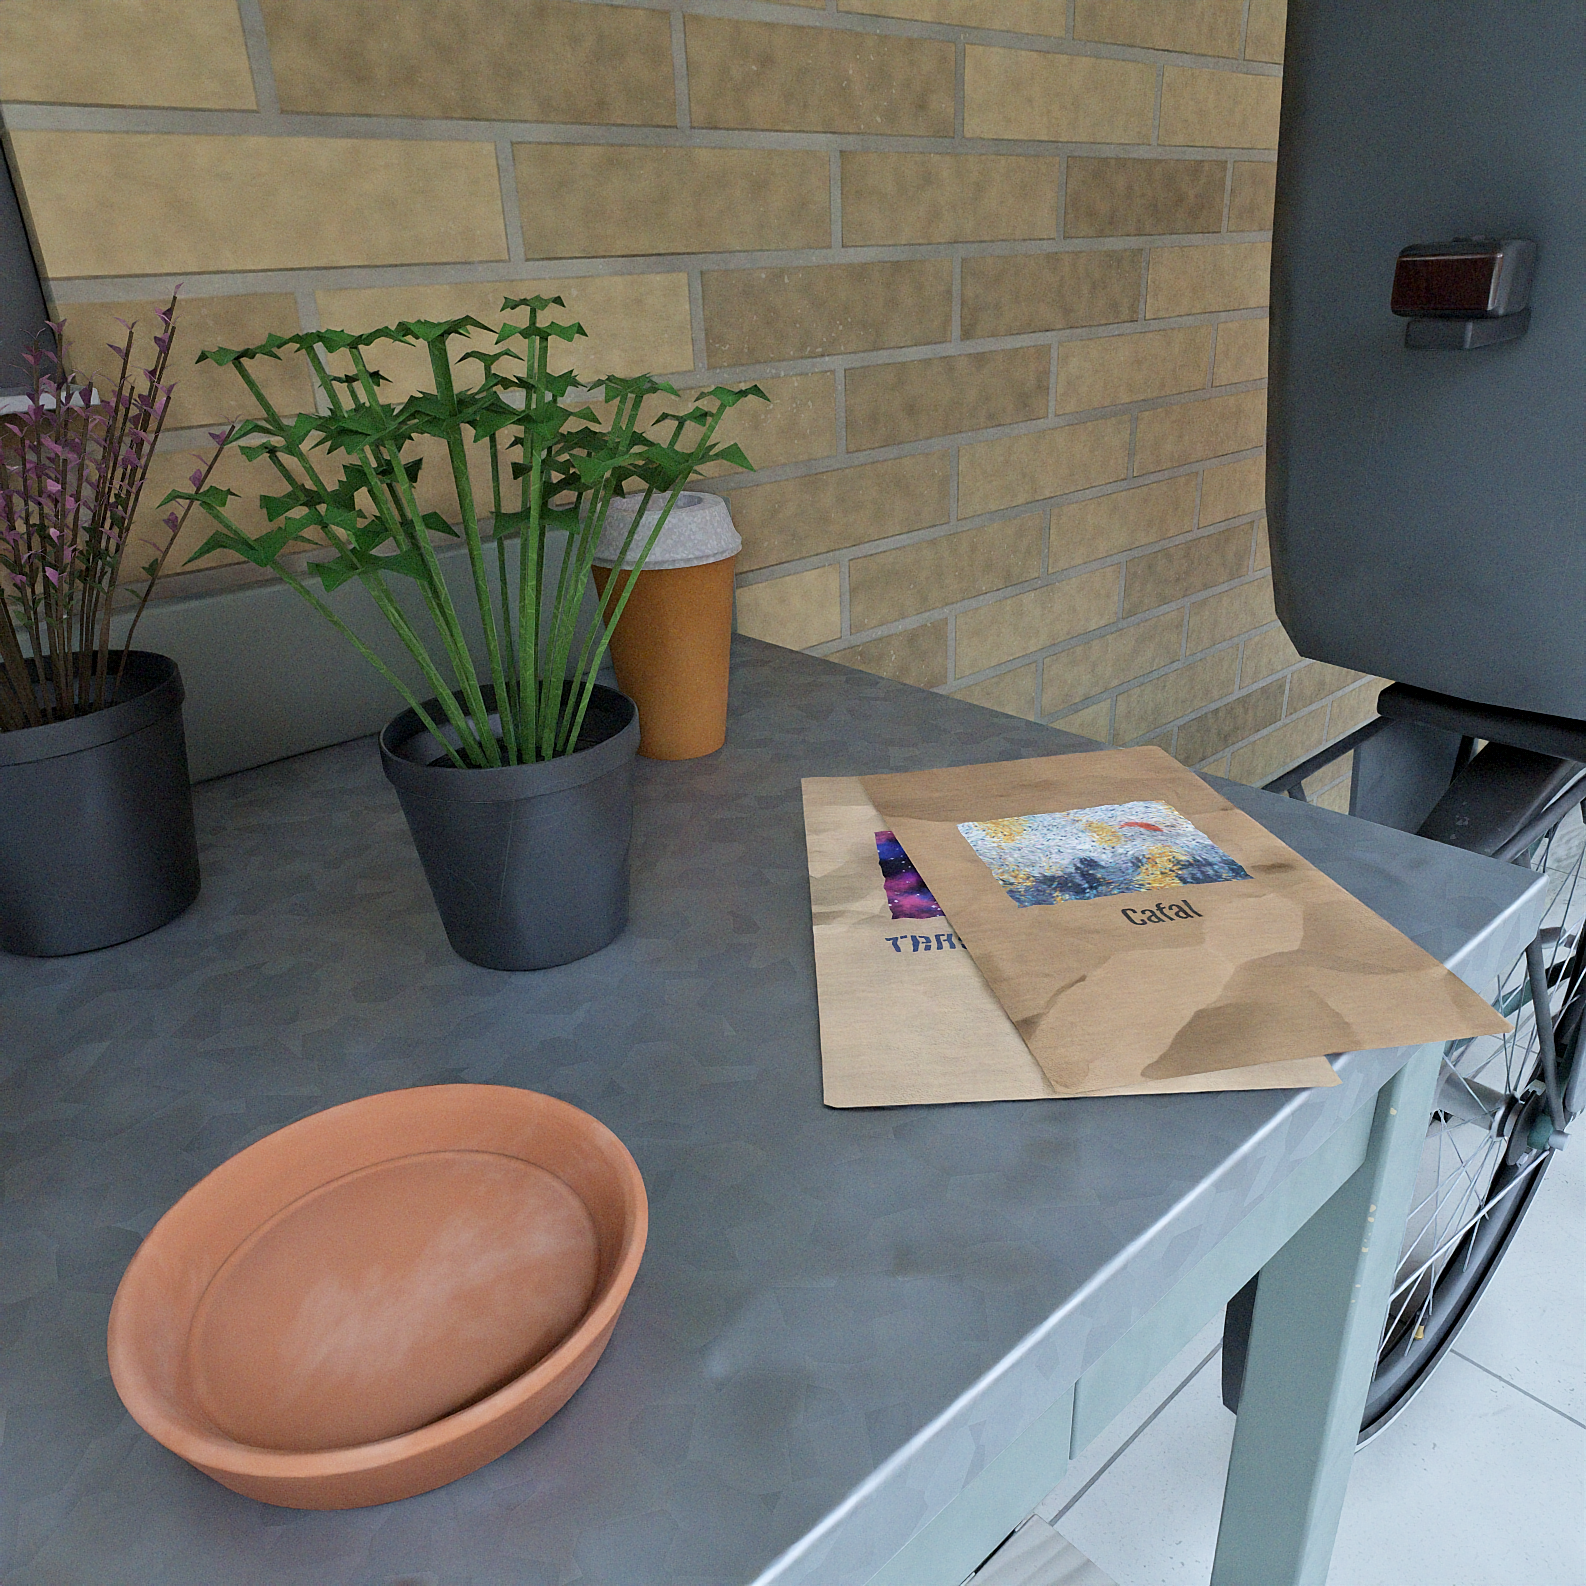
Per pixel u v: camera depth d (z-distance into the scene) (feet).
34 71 1.634
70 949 1.478
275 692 2.011
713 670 1.937
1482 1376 4.030
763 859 1.647
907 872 1.584
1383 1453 3.791
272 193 1.867
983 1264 0.976
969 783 1.834
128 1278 0.896
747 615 2.753
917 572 3.092
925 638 3.186
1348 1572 3.459
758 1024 1.294
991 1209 1.031
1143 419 3.555
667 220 2.332
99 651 1.434
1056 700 3.671
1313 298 2.353
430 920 1.530
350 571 1.135
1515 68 1.908
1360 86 2.091
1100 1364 1.212
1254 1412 1.918
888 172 2.658
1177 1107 1.143
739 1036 1.275
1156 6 3.082
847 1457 0.824
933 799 1.785
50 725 1.346
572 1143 1.044
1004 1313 0.930
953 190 2.801
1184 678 4.145
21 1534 0.798
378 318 2.025
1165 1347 1.319
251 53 1.795
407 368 2.081
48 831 1.398
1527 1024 5.790
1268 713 4.646
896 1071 1.202
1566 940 4.652
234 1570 0.769
